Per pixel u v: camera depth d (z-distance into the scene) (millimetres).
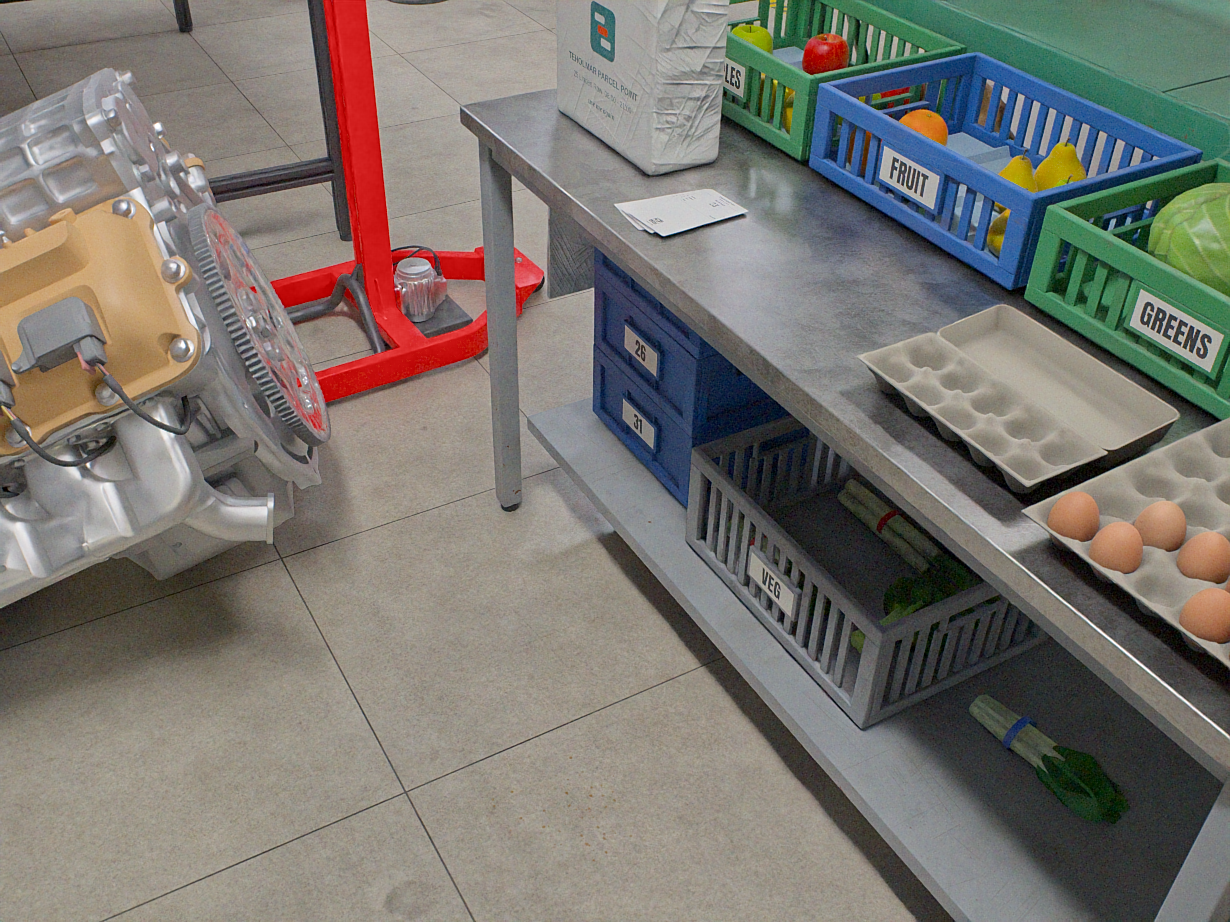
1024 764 1686
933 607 1640
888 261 1542
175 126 3829
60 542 1713
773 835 1811
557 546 2308
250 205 3407
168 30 4527
